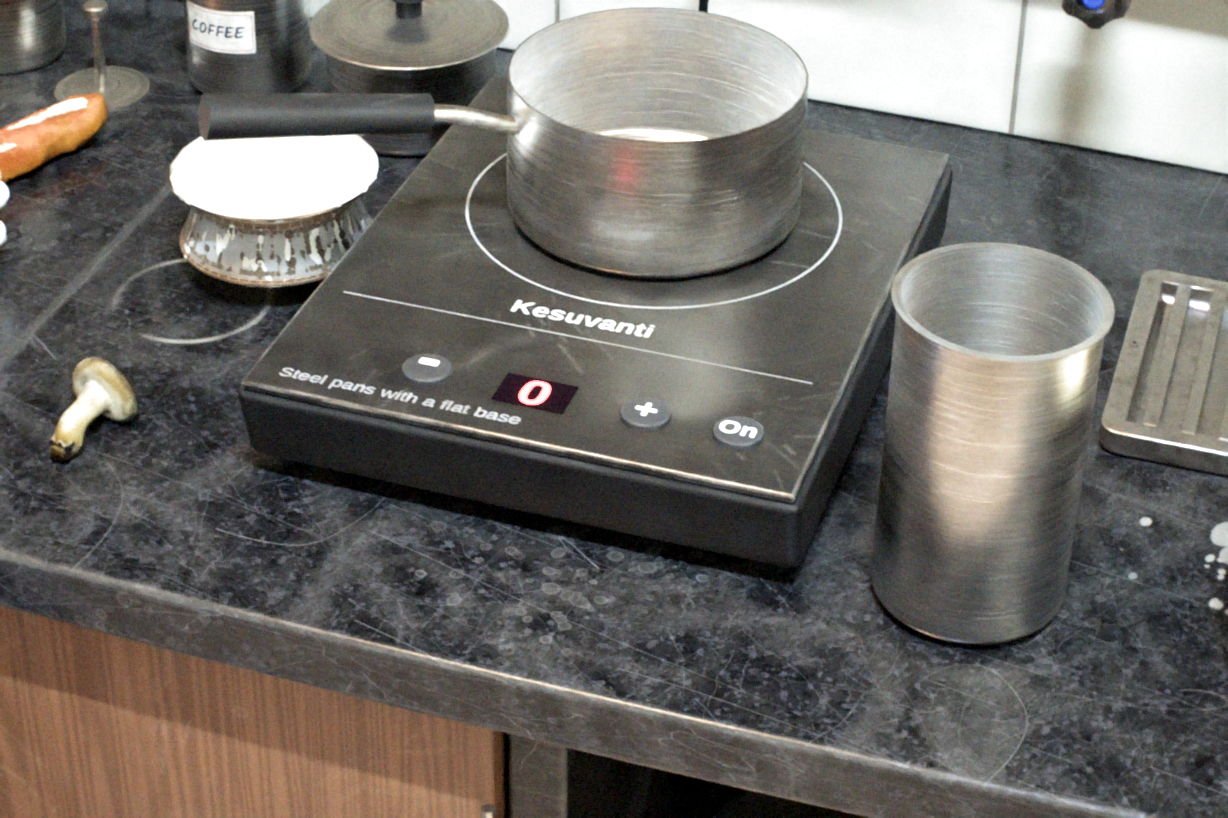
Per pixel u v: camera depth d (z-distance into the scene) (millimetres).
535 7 1614
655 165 1237
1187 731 1089
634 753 1114
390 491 1230
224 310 1366
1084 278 1101
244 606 1153
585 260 1277
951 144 1541
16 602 1195
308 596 1160
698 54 1370
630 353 1223
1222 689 1113
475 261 1292
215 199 1333
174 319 1358
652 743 1107
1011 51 1522
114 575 1169
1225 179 1513
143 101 1572
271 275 1349
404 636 1137
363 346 1224
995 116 1549
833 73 1570
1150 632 1147
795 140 1279
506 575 1176
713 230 1263
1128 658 1131
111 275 1395
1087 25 1408
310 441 1208
